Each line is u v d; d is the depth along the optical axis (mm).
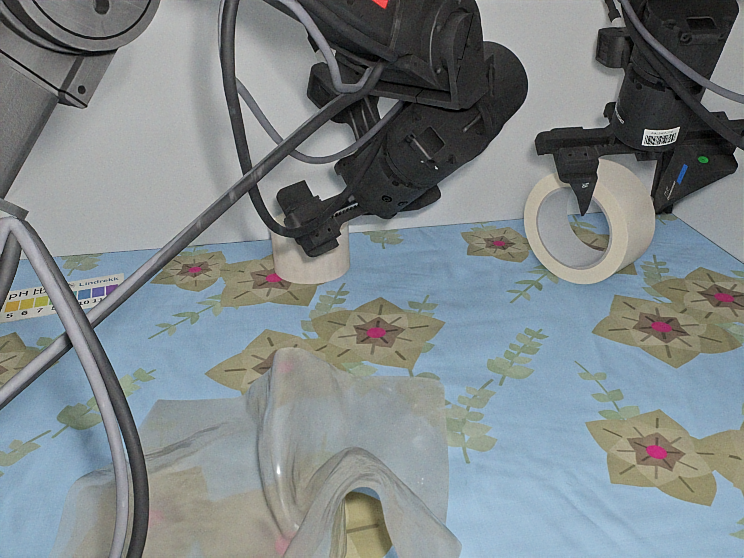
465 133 471
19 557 386
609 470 436
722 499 414
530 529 395
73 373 539
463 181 756
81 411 497
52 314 619
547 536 391
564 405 493
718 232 715
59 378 533
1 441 471
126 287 281
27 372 255
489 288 647
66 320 241
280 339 576
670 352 549
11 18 216
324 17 302
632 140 519
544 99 726
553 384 515
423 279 665
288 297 638
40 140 665
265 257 714
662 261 689
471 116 479
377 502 415
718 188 709
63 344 264
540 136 542
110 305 277
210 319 606
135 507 268
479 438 463
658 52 446
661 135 505
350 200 539
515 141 743
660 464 440
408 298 633
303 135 341
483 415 484
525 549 383
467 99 435
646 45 458
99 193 698
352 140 713
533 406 492
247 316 610
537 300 625
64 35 218
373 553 382
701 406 490
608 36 549
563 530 394
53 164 677
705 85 414
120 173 692
